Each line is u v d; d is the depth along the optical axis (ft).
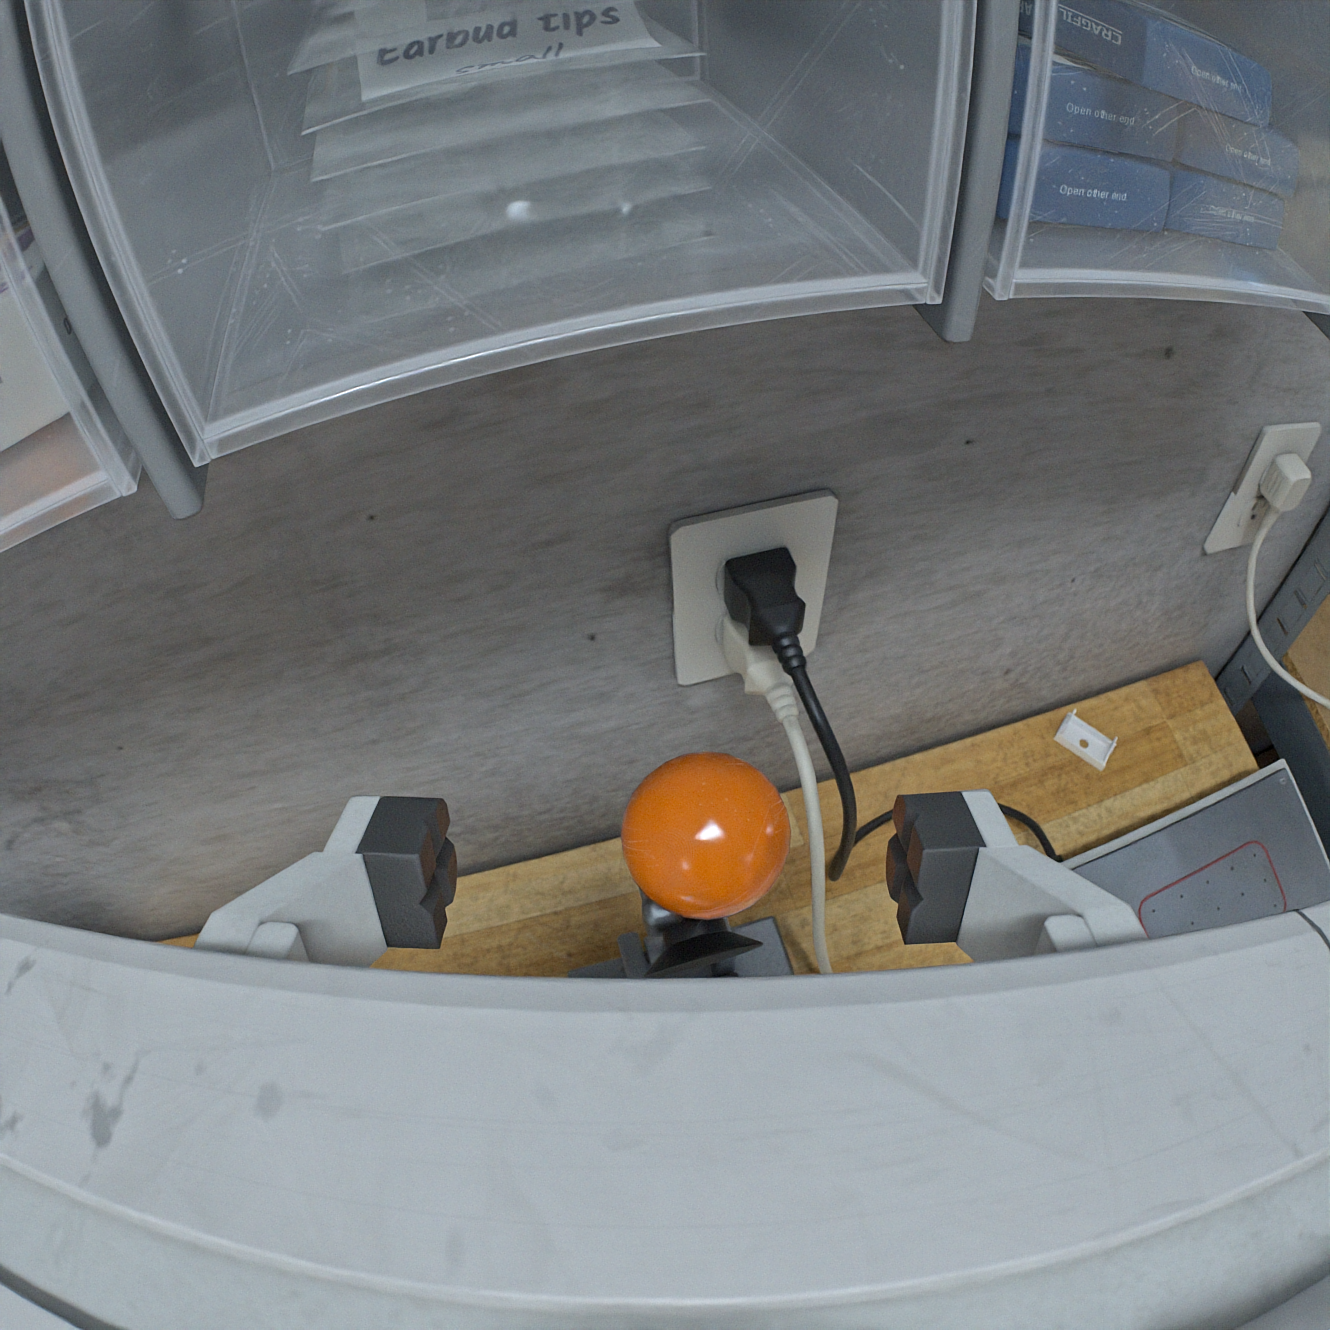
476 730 1.453
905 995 0.263
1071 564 1.510
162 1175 0.189
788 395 1.018
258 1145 0.207
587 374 0.920
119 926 1.738
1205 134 0.352
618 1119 0.225
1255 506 1.473
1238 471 1.382
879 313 0.934
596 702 1.479
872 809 1.915
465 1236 0.188
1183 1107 0.202
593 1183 0.205
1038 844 1.841
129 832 1.419
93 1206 0.178
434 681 1.311
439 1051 0.246
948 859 0.383
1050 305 0.962
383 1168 0.205
